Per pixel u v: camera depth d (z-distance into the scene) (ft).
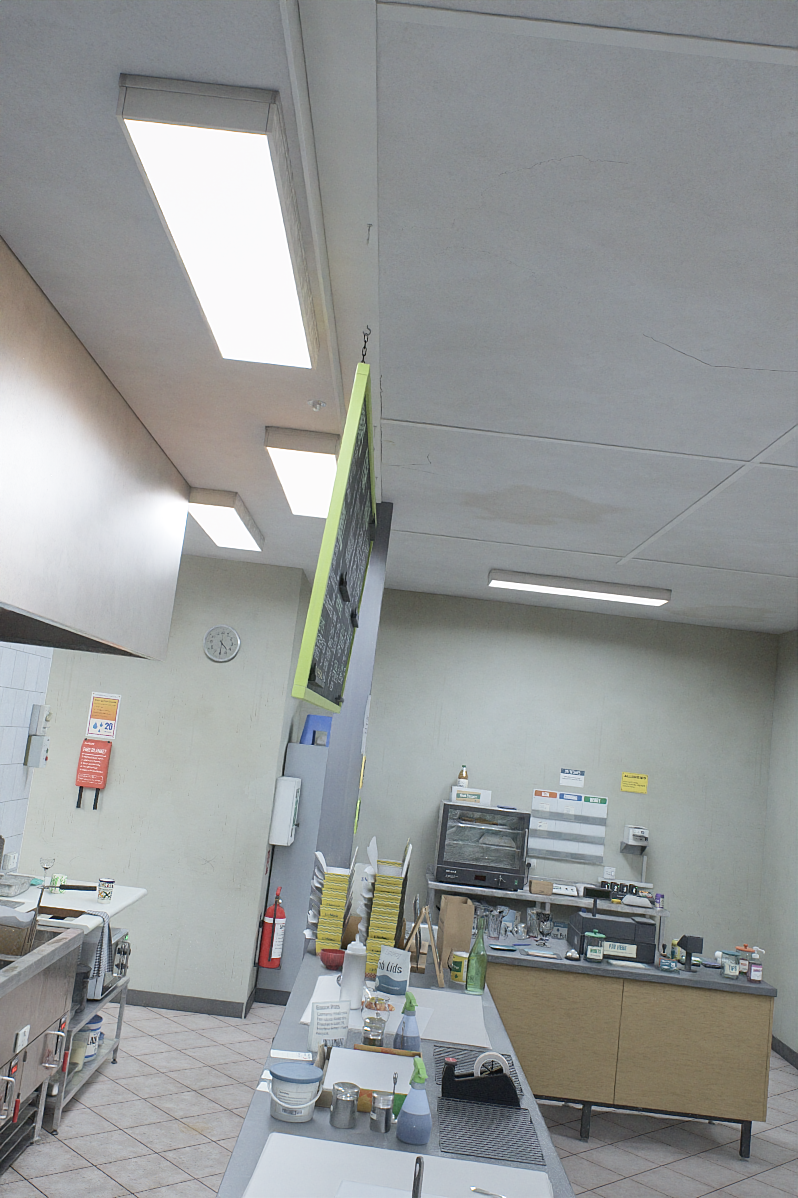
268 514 18.792
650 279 9.068
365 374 9.199
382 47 6.456
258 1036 21.968
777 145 6.966
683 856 28.184
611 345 10.581
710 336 10.085
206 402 12.613
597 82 6.544
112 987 18.387
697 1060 18.109
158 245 8.548
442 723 28.615
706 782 28.446
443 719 28.629
